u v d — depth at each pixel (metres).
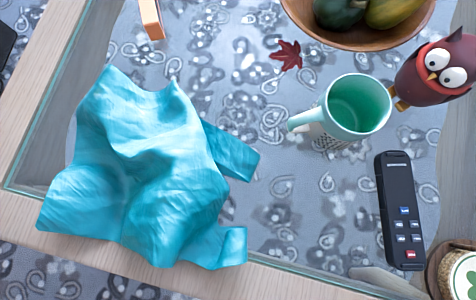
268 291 0.372
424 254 0.362
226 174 0.408
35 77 0.443
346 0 0.375
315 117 0.350
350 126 0.418
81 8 0.473
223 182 0.375
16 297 0.772
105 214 0.381
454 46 0.318
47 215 0.351
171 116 0.404
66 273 0.787
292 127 0.371
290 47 0.452
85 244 0.386
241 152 0.390
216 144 0.399
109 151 0.409
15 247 0.802
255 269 0.379
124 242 0.359
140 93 0.423
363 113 0.404
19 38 0.958
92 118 0.381
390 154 0.388
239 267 0.379
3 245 0.804
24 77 0.443
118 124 0.370
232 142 0.391
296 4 0.437
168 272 0.378
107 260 0.381
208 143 0.386
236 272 0.378
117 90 0.381
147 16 0.419
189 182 0.333
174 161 0.332
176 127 0.385
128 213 0.369
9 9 0.984
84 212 0.368
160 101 0.426
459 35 0.314
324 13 0.393
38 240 0.387
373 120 0.374
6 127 0.424
